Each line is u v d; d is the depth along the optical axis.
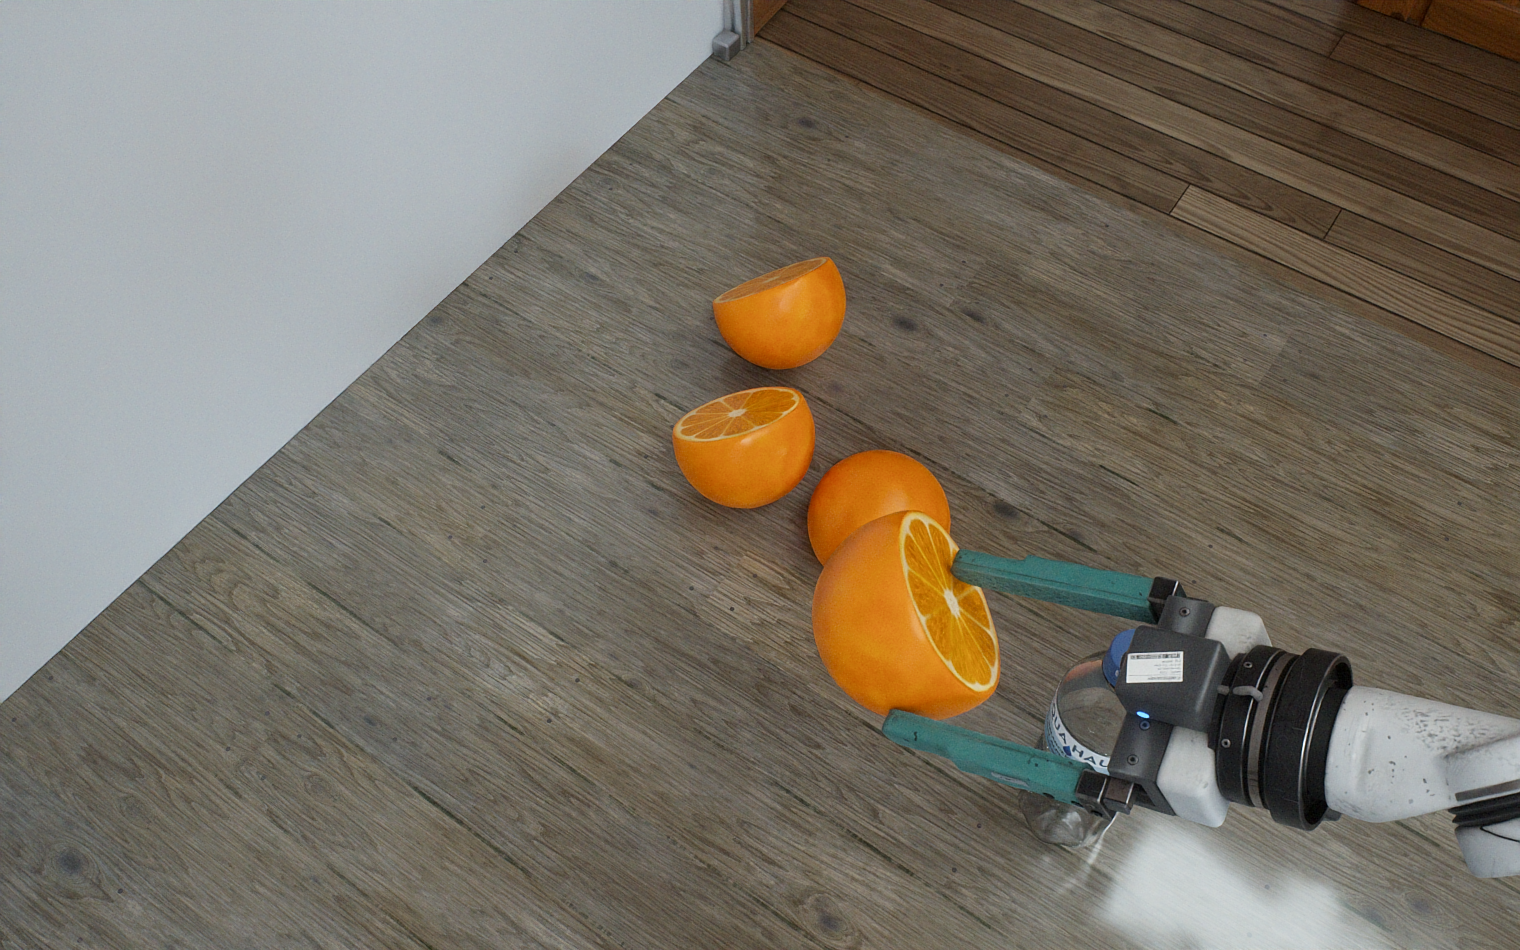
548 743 0.891
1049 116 2.318
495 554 0.971
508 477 1.008
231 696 0.911
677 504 0.993
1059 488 0.999
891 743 0.890
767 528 0.981
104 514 0.904
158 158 0.802
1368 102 2.332
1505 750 0.473
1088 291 1.104
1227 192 2.215
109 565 0.931
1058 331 1.081
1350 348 1.070
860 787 0.873
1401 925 0.823
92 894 0.838
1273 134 2.290
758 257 1.127
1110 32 2.438
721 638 0.933
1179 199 2.207
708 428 0.945
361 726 0.899
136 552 0.947
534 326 1.088
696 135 1.209
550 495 0.998
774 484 0.934
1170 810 0.560
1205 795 0.529
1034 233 1.140
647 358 1.069
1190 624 0.567
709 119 1.220
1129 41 2.424
